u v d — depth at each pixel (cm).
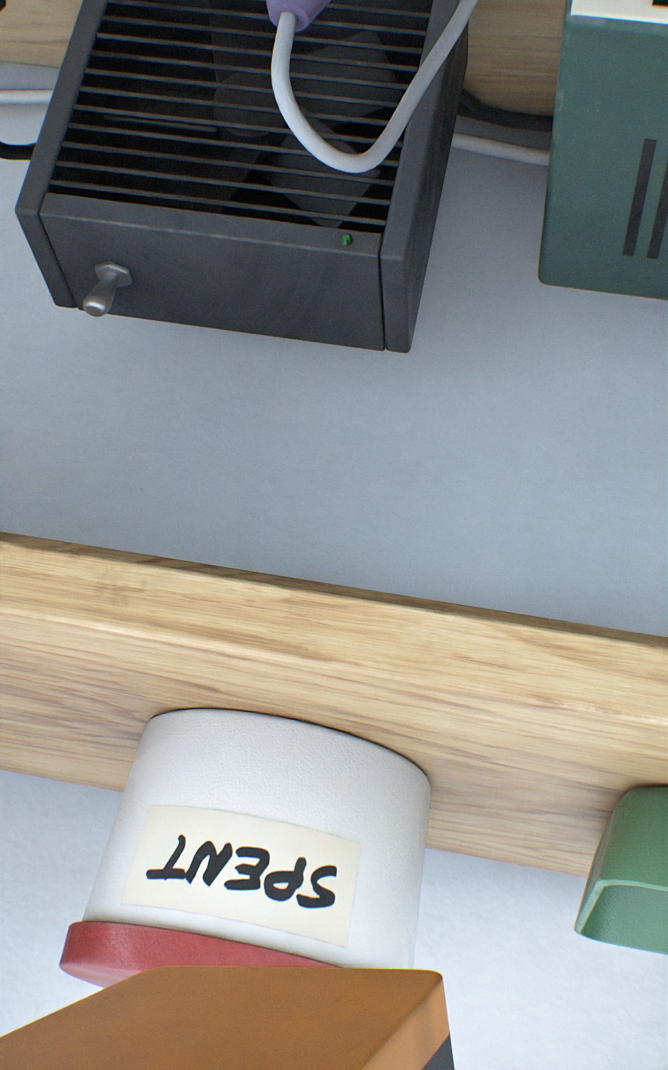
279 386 65.5
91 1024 8.3
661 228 54.3
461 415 64.3
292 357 66.0
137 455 64.6
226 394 65.5
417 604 57.2
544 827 48.5
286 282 54.7
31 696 46.1
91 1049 7.9
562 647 37.3
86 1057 7.7
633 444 63.1
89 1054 7.8
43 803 58.7
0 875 57.7
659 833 39.9
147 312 58.8
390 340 57.0
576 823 47.2
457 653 37.4
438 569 61.5
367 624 37.9
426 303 66.7
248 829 40.8
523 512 62.2
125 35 57.1
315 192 53.4
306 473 63.7
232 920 39.7
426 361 65.5
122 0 57.7
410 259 53.2
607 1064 53.4
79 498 64.0
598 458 63.0
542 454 63.2
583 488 62.5
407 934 42.7
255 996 8.4
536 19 62.1
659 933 48.0
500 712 38.1
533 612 60.4
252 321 57.8
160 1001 8.6
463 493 62.8
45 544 59.4
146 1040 7.9
